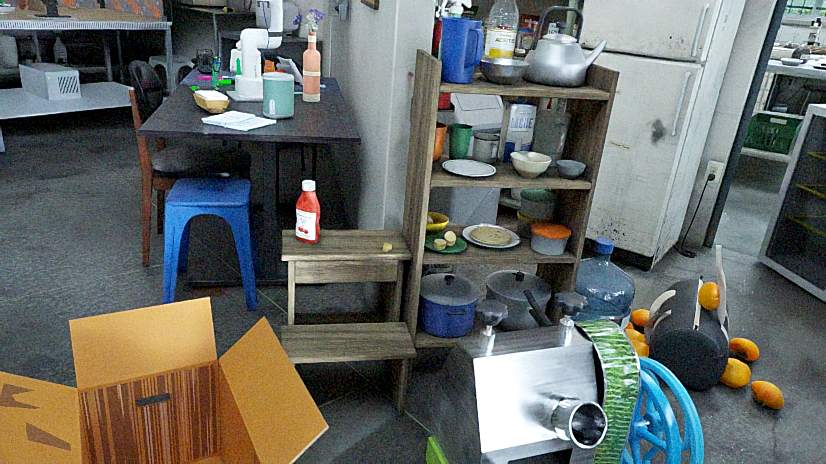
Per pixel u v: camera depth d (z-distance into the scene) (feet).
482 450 4.657
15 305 7.664
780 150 15.039
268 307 8.094
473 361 4.710
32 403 4.301
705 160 10.784
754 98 10.362
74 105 14.295
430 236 6.473
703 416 6.753
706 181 10.443
